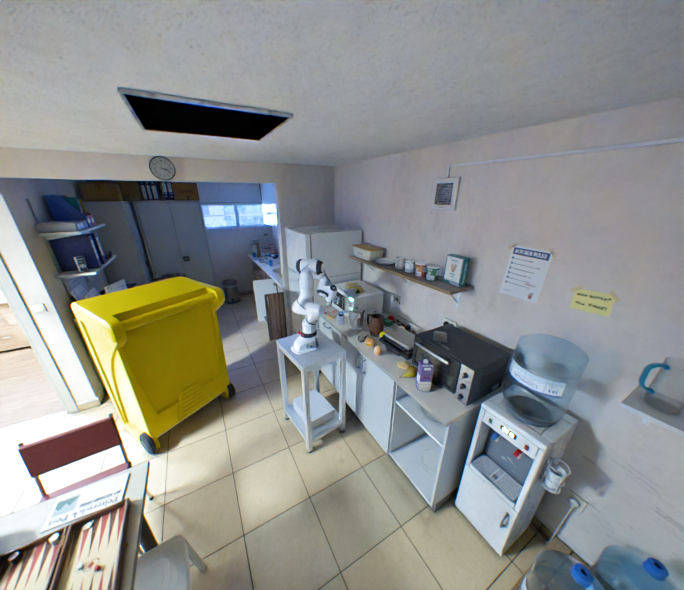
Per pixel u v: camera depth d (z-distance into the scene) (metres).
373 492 1.888
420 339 1.681
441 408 1.470
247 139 1.542
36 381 3.025
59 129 1.360
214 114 1.070
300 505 1.809
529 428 1.267
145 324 1.894
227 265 5.297
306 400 1.952
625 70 0.727
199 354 2.327
